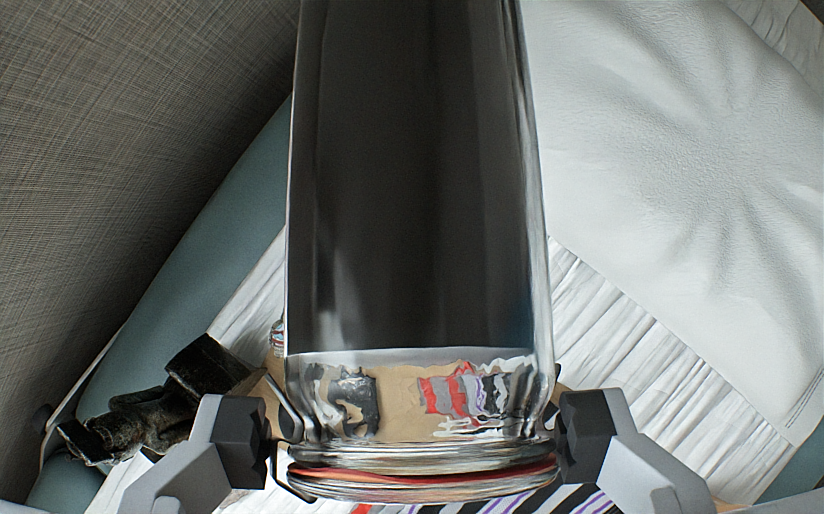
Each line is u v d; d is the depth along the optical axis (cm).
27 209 35.4
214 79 48.3
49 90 29.7
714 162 40.6
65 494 52.1
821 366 45.8
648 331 47.8
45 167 34.5
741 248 40.5
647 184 40.3
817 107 39.6
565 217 43.1
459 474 12.2
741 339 42.0
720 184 40.8
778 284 40.0
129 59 35.2
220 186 50.3
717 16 39.6
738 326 41.6
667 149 40.2
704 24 38.8
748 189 40.6
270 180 49.0
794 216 39.8
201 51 43.0
